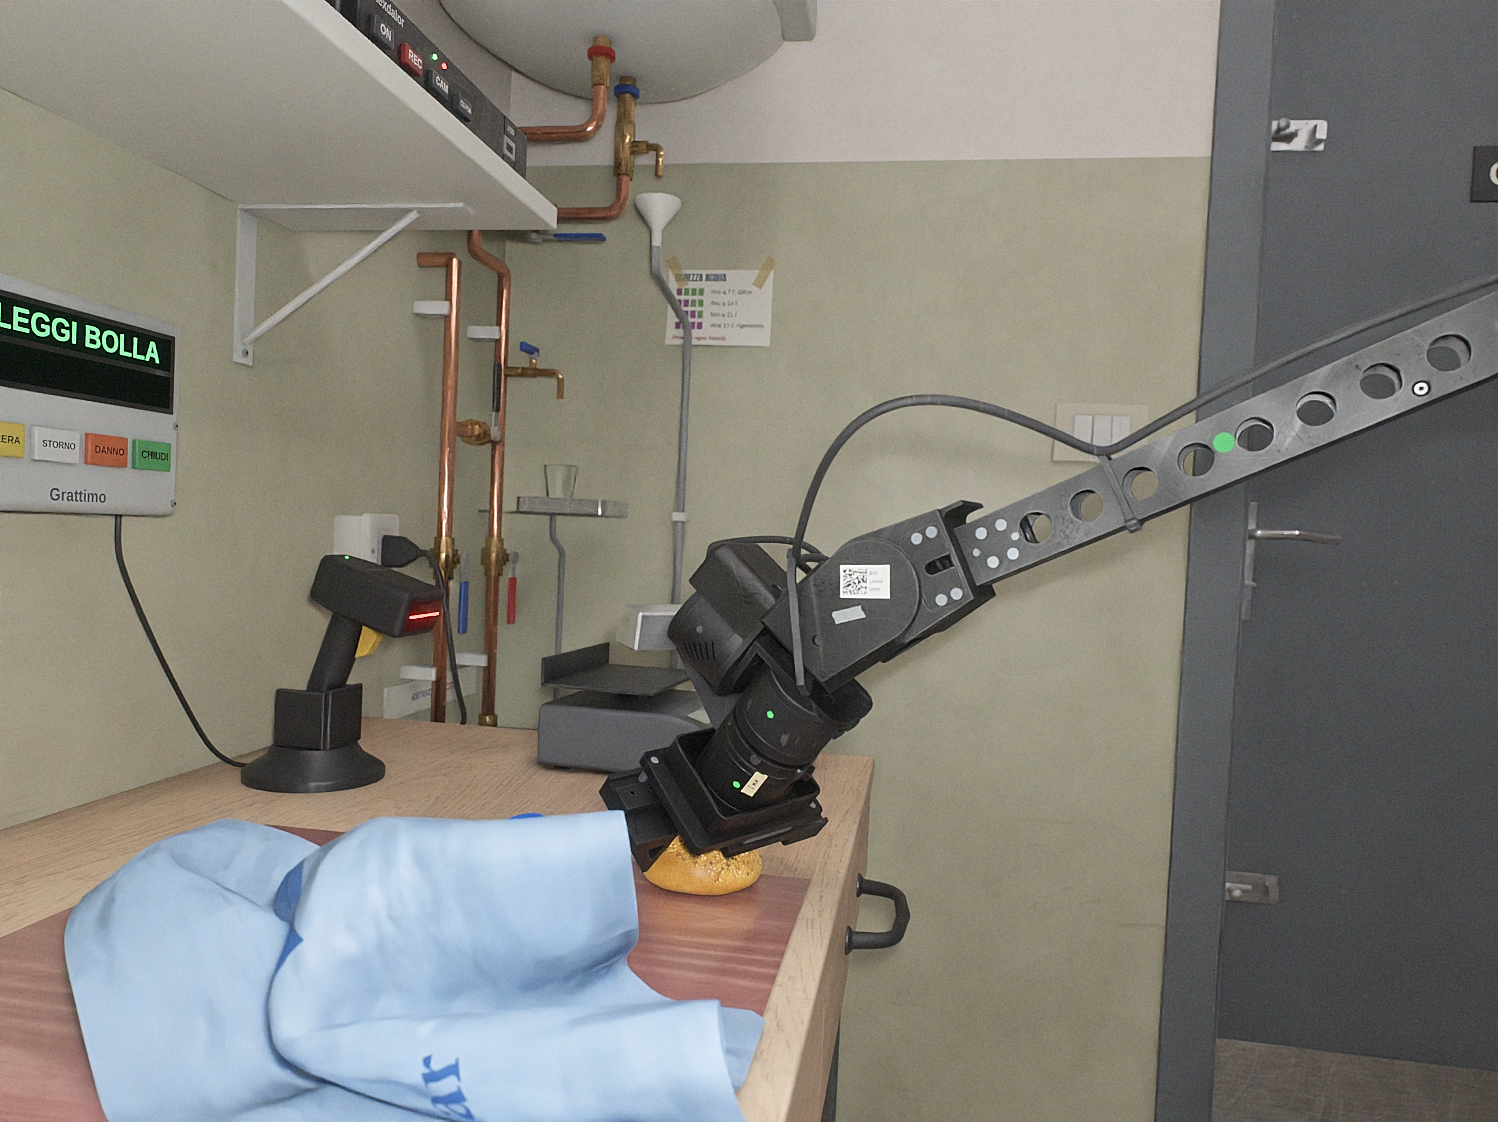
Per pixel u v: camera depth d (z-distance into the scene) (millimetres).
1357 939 1585
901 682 1434
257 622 995
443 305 1250
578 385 1502
